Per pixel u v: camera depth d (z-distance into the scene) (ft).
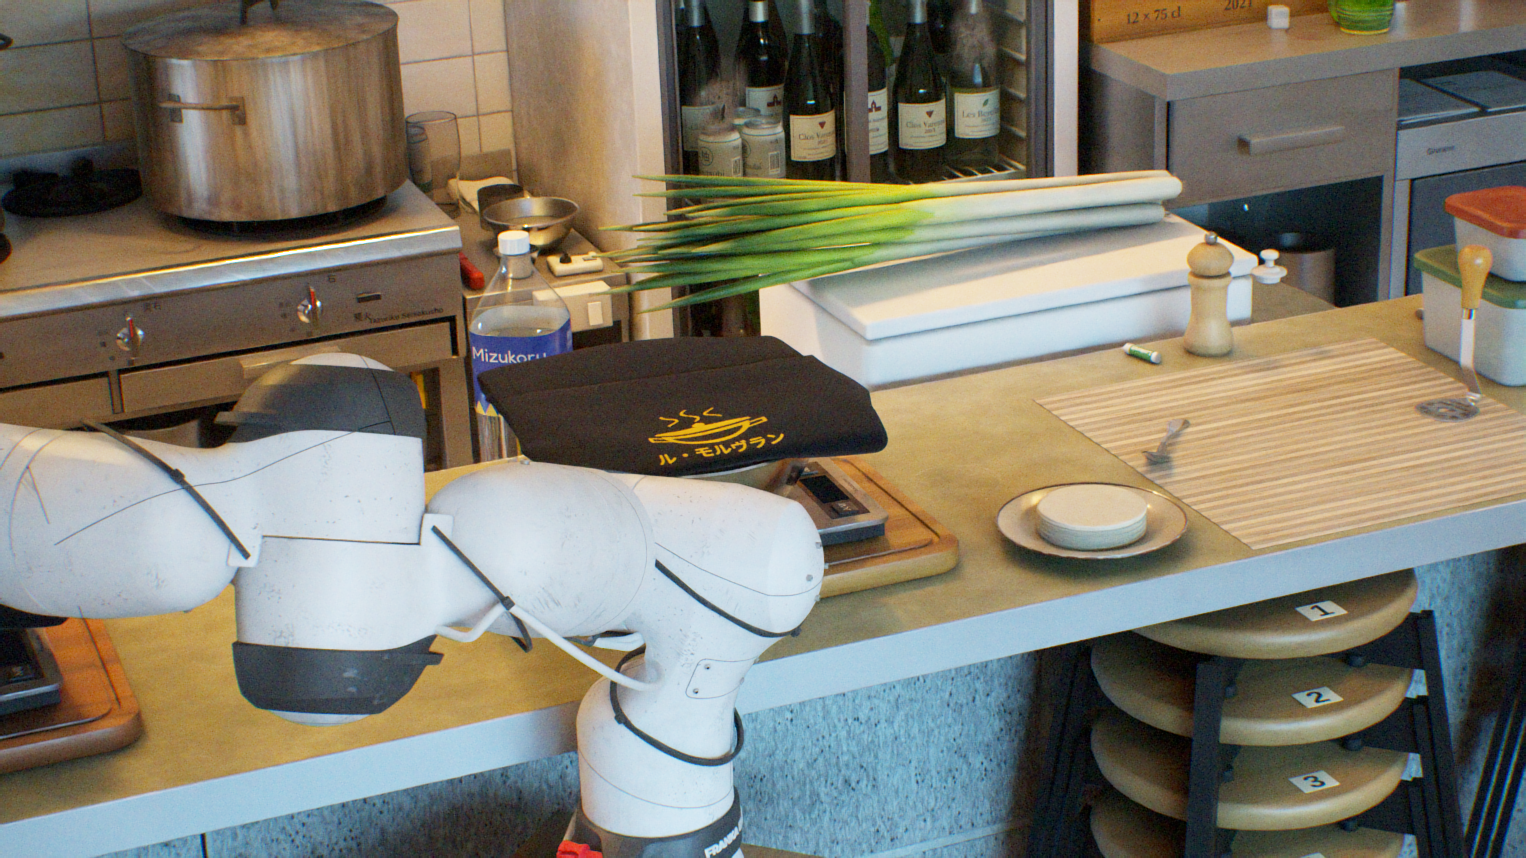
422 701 6.696
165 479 5.088
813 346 9.124
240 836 7.644
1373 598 7.509
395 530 5.239
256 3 12.774
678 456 6.857
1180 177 13.176
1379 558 7.465
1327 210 14.240
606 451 6.888
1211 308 8.732
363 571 5.190
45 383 12.875
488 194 14.010
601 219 13.506
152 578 5.077
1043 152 13.643
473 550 5.297
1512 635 9.199
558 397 7.281
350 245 12.585
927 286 8.972
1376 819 7.874
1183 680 7.677
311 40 12.447
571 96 13.621
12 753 6.412
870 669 6.952
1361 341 8.844
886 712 8.335
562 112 13.813
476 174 14.710
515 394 7.368
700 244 8.695
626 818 6.317
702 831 6.345
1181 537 7.446
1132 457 7.990
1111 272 9.034
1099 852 8.278
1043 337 8.921
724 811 6.406
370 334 12.818
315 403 5.192
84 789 6.340
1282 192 14.622
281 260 12.475
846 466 7.844
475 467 8.125
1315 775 7.672
